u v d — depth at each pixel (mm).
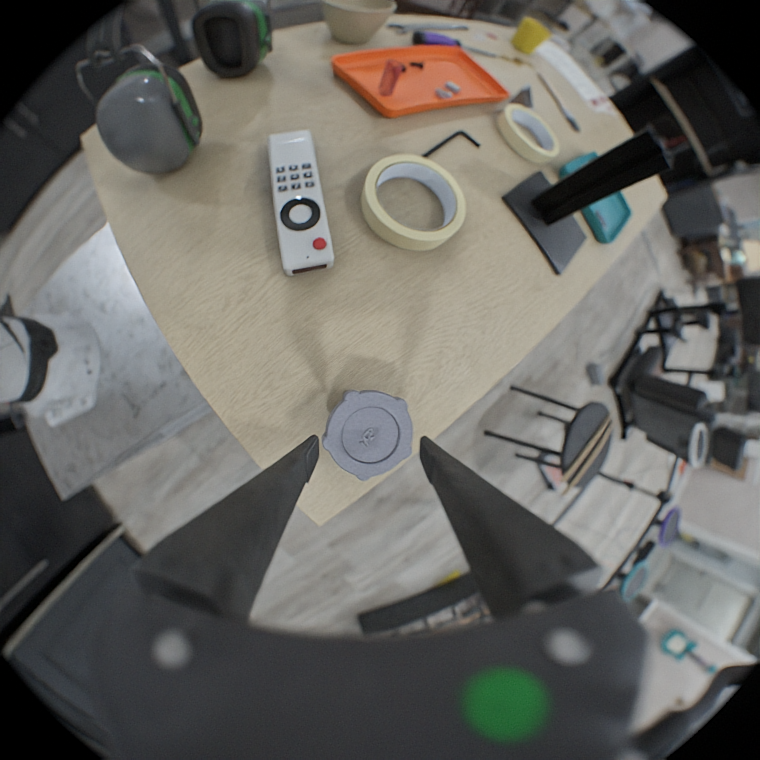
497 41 226
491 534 64
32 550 280
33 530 323
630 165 129
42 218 481
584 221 286
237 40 105
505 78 237
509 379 1137
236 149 177
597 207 291
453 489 96
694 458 615
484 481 96
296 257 186
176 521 838
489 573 58
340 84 189
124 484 767
